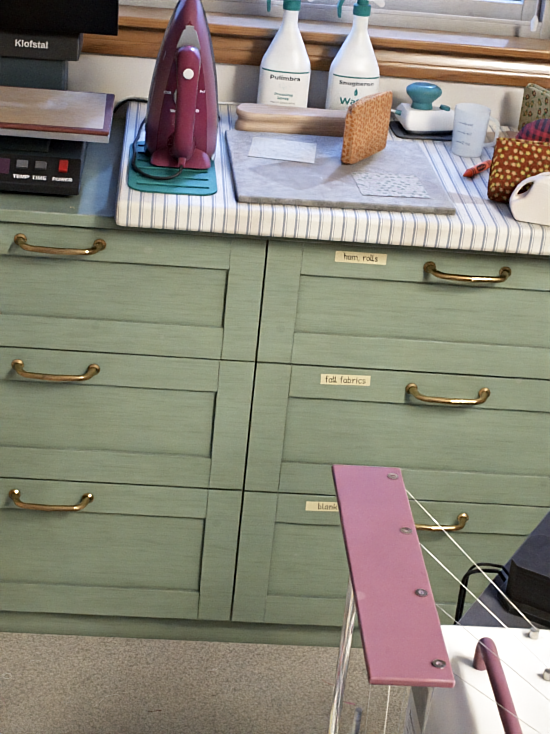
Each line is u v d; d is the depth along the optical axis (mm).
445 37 2896
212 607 2779
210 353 2555
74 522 2694
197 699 2693
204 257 2479
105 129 2494
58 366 2551
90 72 2895
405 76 2914
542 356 2590
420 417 2638
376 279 2520
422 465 2680
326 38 2844
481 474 2686
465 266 2510
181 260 2479
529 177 2440
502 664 1148
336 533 2733
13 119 2495
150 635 2838
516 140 2484
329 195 2443
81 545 2716
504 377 2608
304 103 2825
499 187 2511
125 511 2681
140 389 2586
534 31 2964
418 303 2543
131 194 2397
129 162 2528
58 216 2422
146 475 2651
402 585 982
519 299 2550
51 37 2684
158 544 2723
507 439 2666
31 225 2439
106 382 2568
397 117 2865
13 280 2487
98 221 2429
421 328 2564
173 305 2522
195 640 2848
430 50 2869
